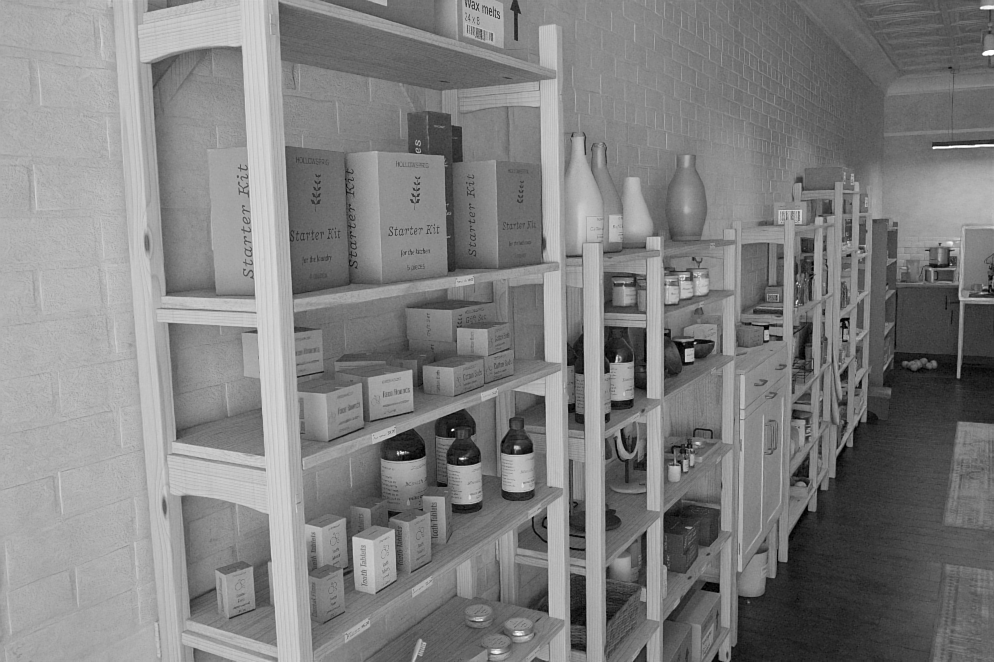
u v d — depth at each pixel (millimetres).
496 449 2381
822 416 5535
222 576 1378
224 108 1490
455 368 1634
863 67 8420
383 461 1800
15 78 1164
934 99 10188
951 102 10104
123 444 1341
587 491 2232
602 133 2925
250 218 1268
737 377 3466
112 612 1333
